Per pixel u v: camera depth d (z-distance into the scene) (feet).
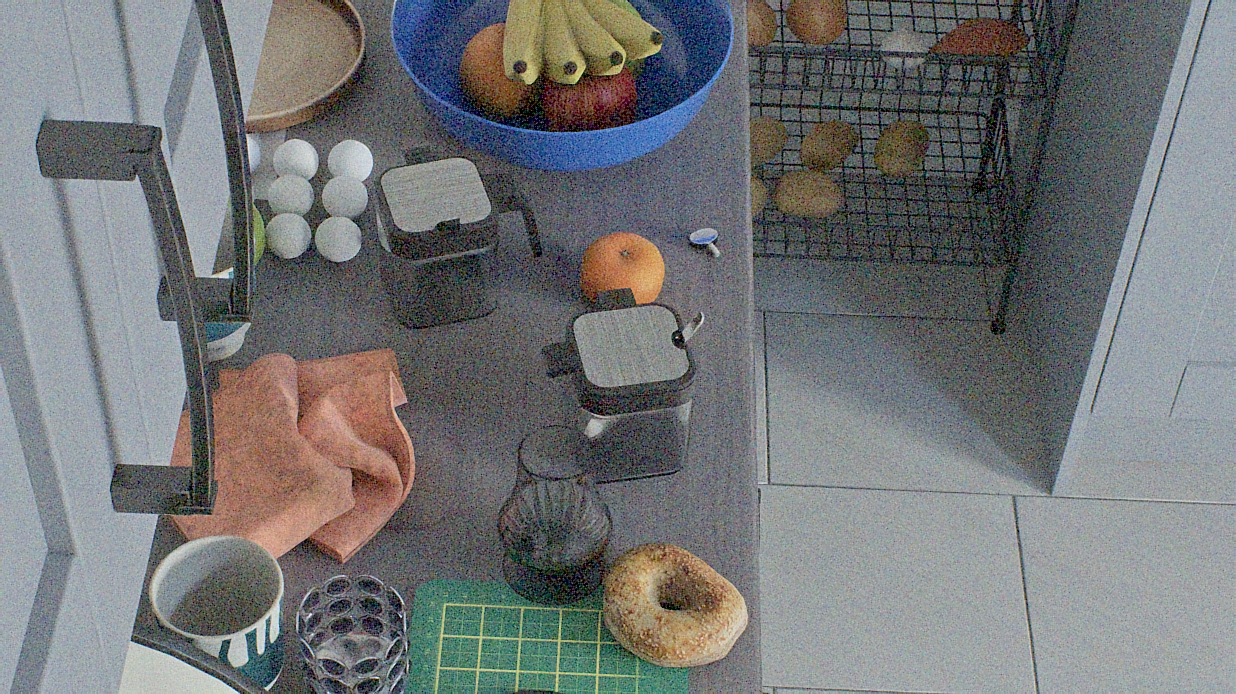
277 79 5.844
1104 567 8.575
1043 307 9.140
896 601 8.432
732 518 4.871
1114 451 8.913
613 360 4.758
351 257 5.371
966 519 8.723
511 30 5.506
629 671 4.565
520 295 5.339
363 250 5.434
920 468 8.904
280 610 4.314
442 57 5.816
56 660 2.276
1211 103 7.290
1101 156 8.174
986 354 9.358
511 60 5.361
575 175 5.647
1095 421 8.782
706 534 4.838
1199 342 8.184
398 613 4.454
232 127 2.490
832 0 8.512
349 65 5.893
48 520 2.317
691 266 5.425
